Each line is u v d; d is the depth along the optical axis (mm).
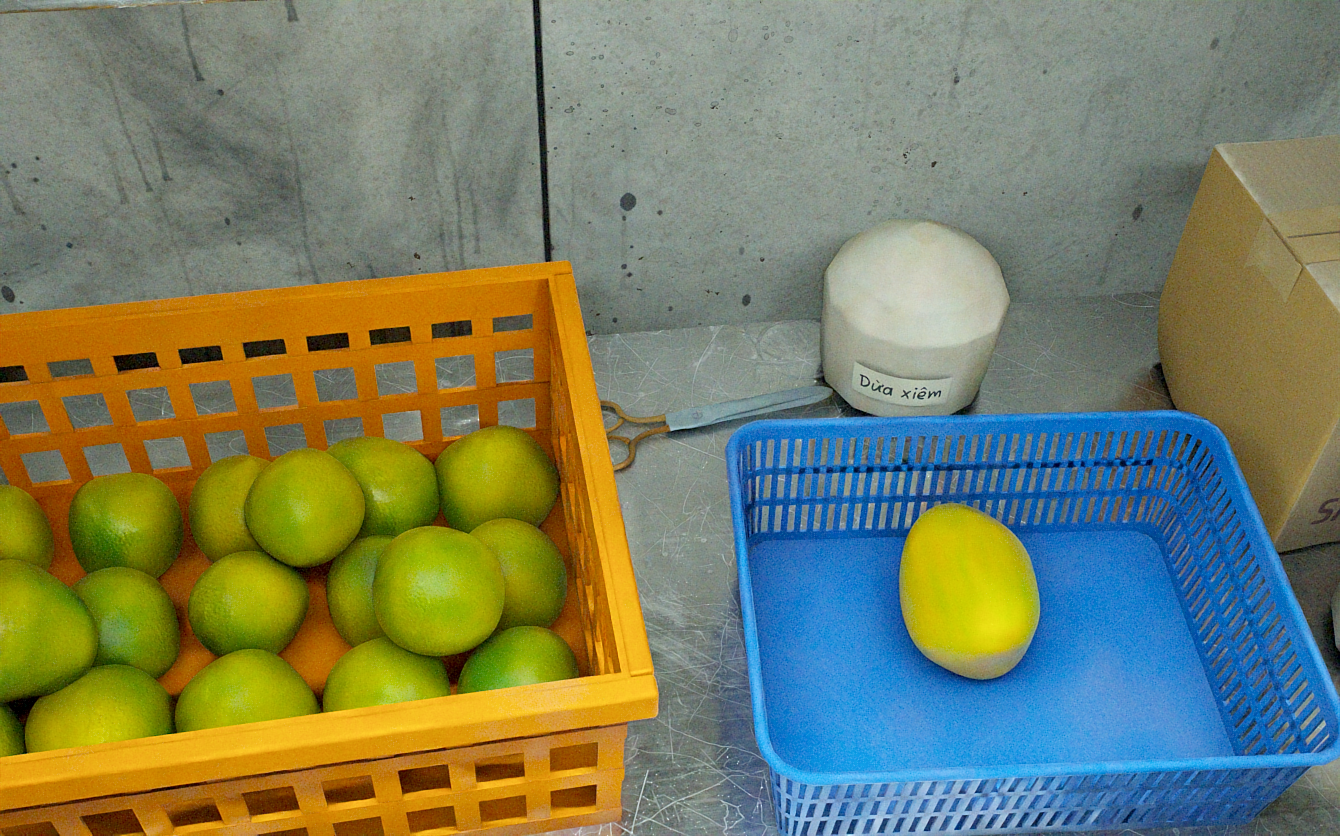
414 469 892
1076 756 844
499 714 685
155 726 777
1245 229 924
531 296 909
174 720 797
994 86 1039
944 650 836
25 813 694
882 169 1079
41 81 928
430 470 902
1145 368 1074
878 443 1014
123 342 877
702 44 979
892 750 843
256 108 965
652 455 1001
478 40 952
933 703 866
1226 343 963
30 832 791
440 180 1028
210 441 999
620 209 1071
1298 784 838
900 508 938
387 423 1015
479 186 1037
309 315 888
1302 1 1024
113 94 942
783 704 863
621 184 1054
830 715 858
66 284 1047
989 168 1093
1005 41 1012
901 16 985
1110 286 1203
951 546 866
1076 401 1048
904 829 797
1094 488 991
